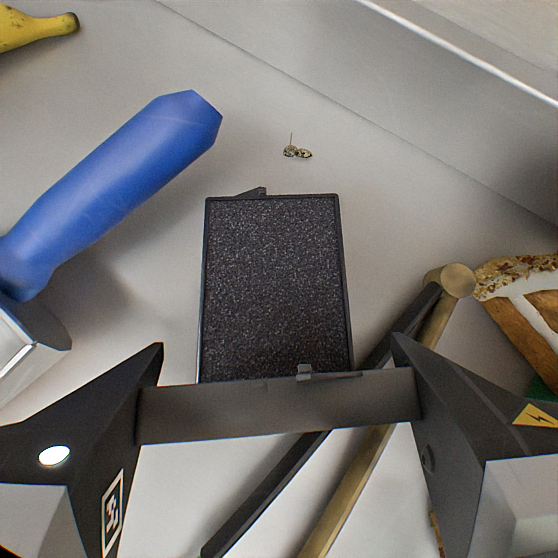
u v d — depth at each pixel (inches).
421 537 7.12
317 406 4.13
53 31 10.03
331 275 8.29
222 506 6.86
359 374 4.30
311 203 8.92
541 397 8.43
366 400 4.20
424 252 9.54
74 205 6.60
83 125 9.47
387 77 9.23
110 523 3.23
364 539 6.98
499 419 3.42
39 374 6.30
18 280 6.46
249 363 7.46
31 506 2.44
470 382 4.04
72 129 9.38
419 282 9.21
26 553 2.08
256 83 10.82
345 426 4.06
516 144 8.88
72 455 2.94
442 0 8.11
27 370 5.86
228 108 10.33
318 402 4.15
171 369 7.65
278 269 8.25
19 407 6.98
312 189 9.75
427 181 10.40
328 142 10.40
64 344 6.65
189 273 8.45
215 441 7.27
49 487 2.59
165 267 8.42
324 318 7.92
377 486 7.38
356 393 4.22
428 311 8.96
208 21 10.92
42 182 8.74
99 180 6.69
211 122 7.32
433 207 10.10
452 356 8.63
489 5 7.71
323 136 10.45
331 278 8.26
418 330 8.74
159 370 4.87
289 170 9.87
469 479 3.12
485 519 2.86
